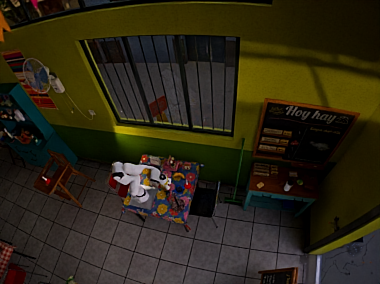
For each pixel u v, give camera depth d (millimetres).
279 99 1826
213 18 1387
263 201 2988
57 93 2490
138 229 3126
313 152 2235
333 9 1091
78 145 3562
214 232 3008
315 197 2345
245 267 2665
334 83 1528
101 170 3819
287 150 2323
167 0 1389
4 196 3629
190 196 2589
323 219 2403
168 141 2783
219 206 3238
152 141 2873
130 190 2271
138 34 1618
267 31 1365
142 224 3170
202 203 2822
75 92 2397
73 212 3356
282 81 1668
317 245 2257
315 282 2395
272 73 1635
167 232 3068
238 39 1530
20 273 2321
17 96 2504
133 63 1961
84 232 3137
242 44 1501
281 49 1445
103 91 2364
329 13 1122
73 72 2124
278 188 2476
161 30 1552
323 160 2300
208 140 2569
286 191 2440
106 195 3510
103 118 2707
